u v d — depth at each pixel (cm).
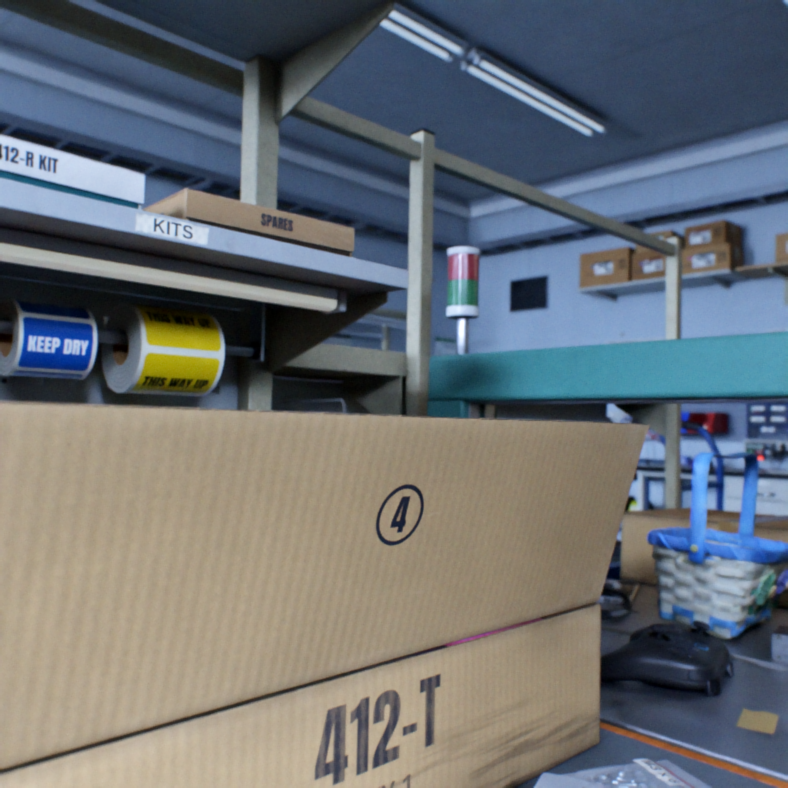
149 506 32.1
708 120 459.6
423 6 341.2
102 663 32.6
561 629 59.2
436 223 605.8
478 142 502.6
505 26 356.8
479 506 48.0
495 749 53.2
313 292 84.9
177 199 71.9
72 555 30.4
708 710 71.1
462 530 47.5
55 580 30.2
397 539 43.6
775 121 459.1
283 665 40.1
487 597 51.5
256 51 103.6
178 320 83.9
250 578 37.0
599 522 59.6
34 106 390.6
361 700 44.4
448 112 455.6
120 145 397.7
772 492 400.9
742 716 69.7
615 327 533.0
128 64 402.6
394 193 566.0
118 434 30.3
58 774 32.3
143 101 427.2
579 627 61.0
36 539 29.2
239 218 74.2
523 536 52.5
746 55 379.6
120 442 30.5
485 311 617.1
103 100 411.1
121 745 34.3
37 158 60.2
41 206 58.7
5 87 380.9
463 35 365.7
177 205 71.8
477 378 111.8
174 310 85.4
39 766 31.8
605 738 64.1
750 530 108.9
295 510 37.8
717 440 478.4
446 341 611.2
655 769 55.9
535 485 51.8
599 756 60.6
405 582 45.1
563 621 59.4
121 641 33.0
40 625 30.3
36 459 28.4
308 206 484.7
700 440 486.3
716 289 483.3
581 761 59.6
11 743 30.8
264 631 38.5
